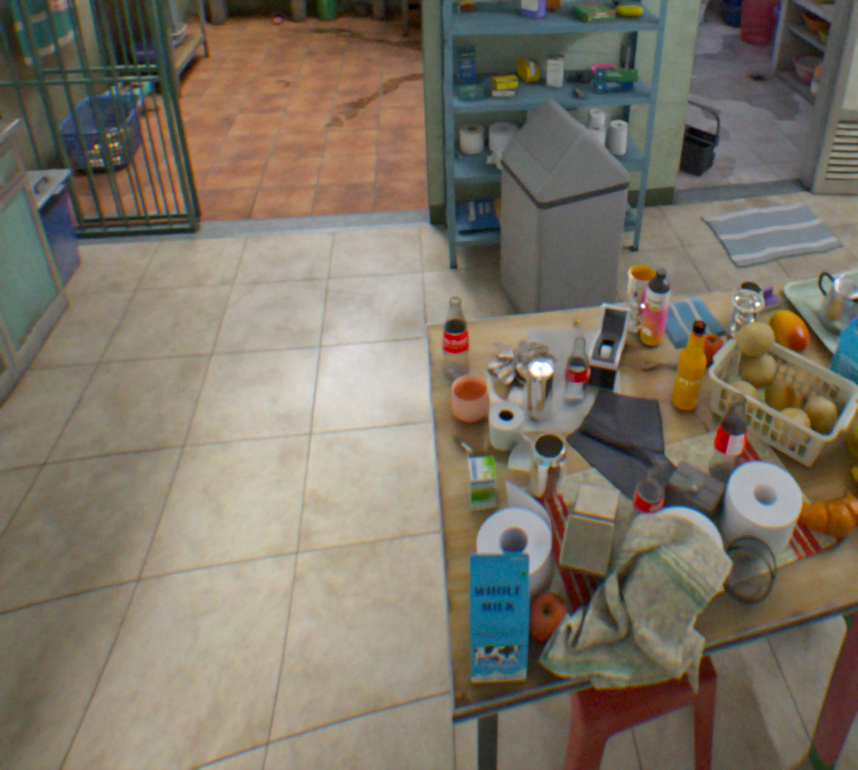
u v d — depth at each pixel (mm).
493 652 853
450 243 2841
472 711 862
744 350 1385
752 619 982
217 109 4108
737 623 976
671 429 1327
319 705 1394
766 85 5055
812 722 1420
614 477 1209
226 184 3342
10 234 2080
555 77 2817
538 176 2351
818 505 1120
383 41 5409
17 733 1351
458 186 3138
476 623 822
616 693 1109
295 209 3199
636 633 918
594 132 2886
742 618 983
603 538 981
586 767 1099
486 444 1266
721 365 1370
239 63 4810
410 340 2480
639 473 1219
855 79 3380
